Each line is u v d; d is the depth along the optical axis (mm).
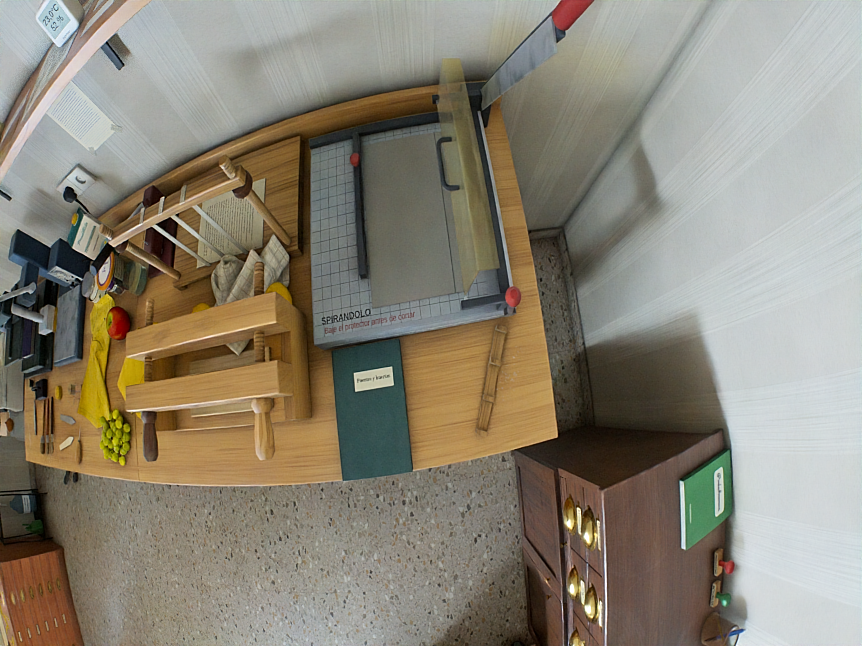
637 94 743
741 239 511
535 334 662
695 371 725
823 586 197
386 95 691
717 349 630
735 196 510
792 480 354
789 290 379
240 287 635
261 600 1340
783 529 359
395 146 664
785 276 387
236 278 640
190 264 661
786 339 394
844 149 178
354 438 613
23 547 878
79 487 1382
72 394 619
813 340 316
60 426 619
